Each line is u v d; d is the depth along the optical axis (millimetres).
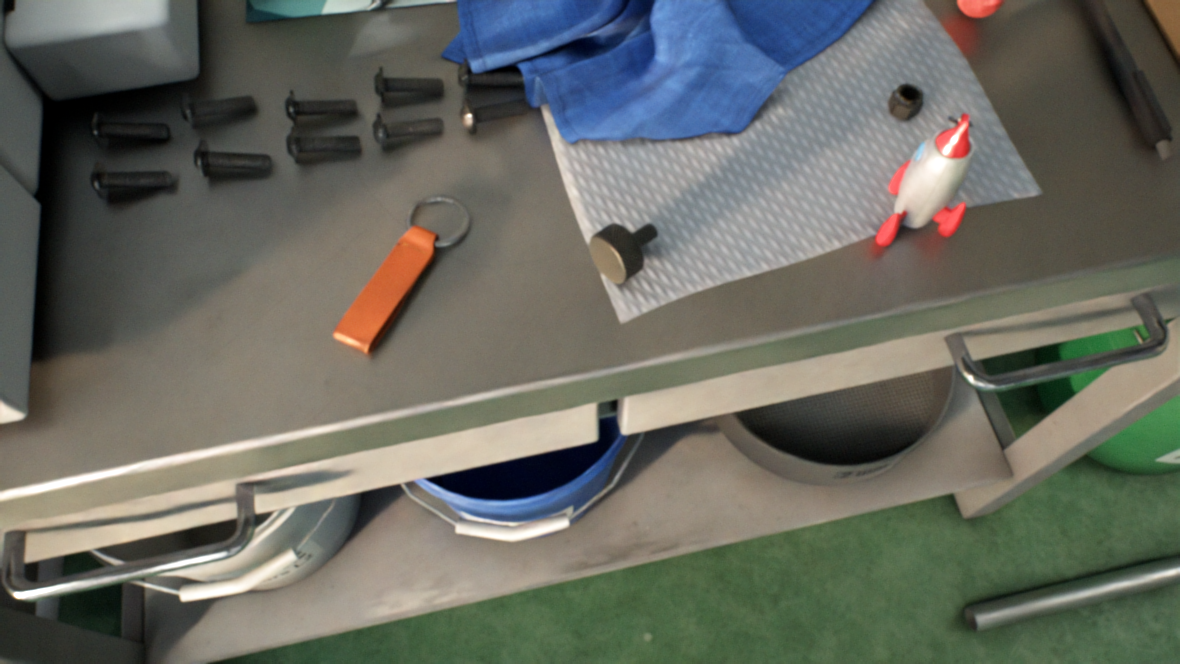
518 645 1170
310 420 372
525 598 1197
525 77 436
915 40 464
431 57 460
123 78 430
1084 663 1159
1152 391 811
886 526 1239
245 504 464
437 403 376
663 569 1213
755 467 1079
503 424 479
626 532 1045
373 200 421
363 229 414
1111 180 425
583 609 1190
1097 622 1181
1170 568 1177
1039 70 455
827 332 395
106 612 1190
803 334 392
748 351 395
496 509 816
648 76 446
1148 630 1177
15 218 382
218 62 459
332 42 465
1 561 495
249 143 436
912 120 440
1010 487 1091
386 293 391
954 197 420
